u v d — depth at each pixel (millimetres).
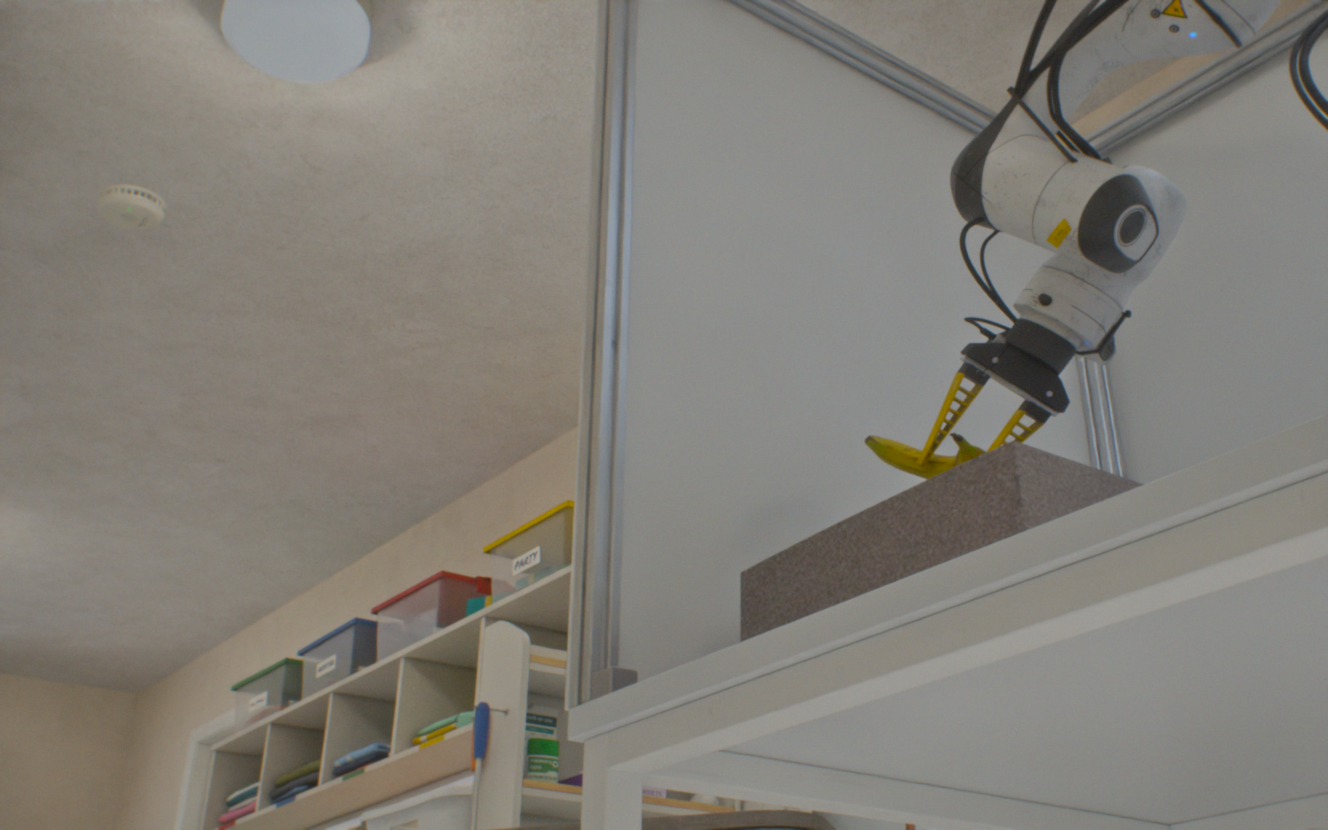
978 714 1220
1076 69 1323
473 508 4495
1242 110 1980
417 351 3753
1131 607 887
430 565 4597
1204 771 1436
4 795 5852
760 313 1639
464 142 2991
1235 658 1100
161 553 4920
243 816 4422
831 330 1708
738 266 1647
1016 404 1890
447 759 3680
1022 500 1106
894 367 1757
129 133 2932
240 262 3360
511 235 3296
